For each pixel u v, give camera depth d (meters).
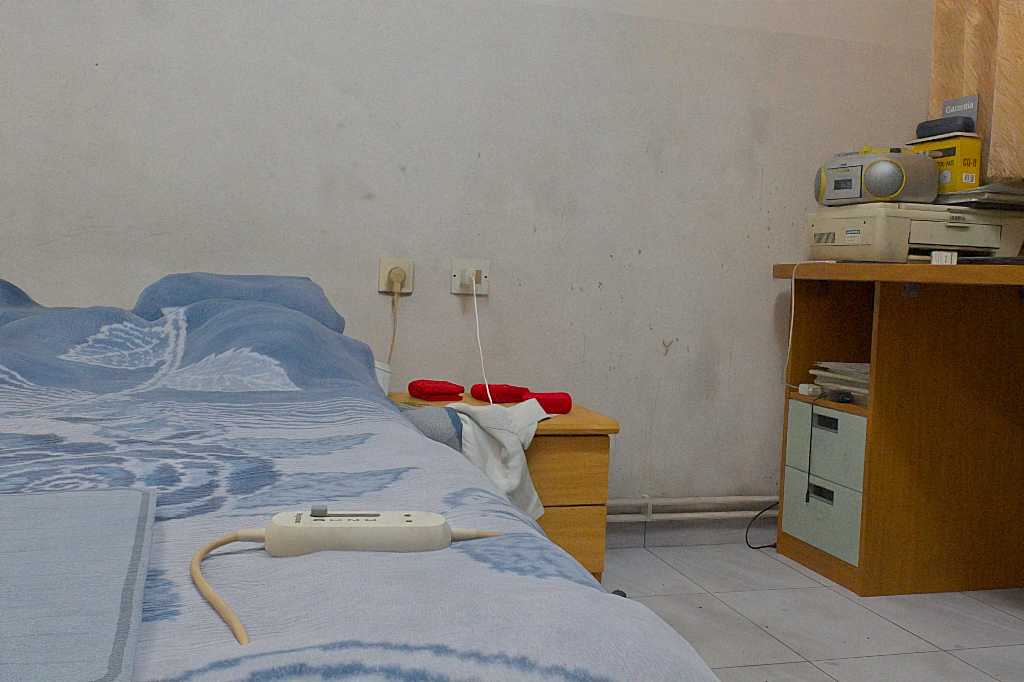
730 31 2.583
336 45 2.313
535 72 2.448
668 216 2.570
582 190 2.501
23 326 1.630
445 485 0.840
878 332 2.224
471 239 2.432
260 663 0.464
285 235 2.311
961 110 2.458
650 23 2.521
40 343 1.559
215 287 1.906
